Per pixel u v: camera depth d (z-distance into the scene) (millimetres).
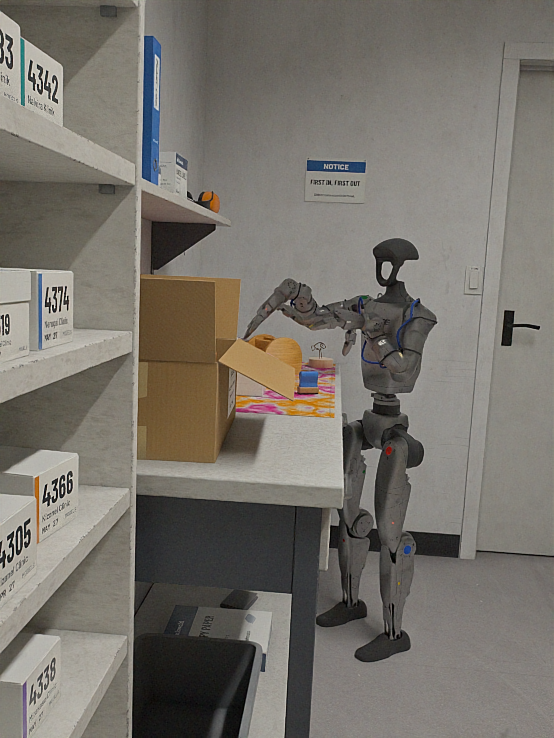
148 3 2000
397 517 2172
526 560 3065
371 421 2257
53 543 779
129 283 942
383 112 2831
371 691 2055
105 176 834
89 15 897
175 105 2383
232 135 2891
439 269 2899
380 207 2883
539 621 2523
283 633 2028
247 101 2867
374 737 1852
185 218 1962
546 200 2901
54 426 978
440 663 2220
